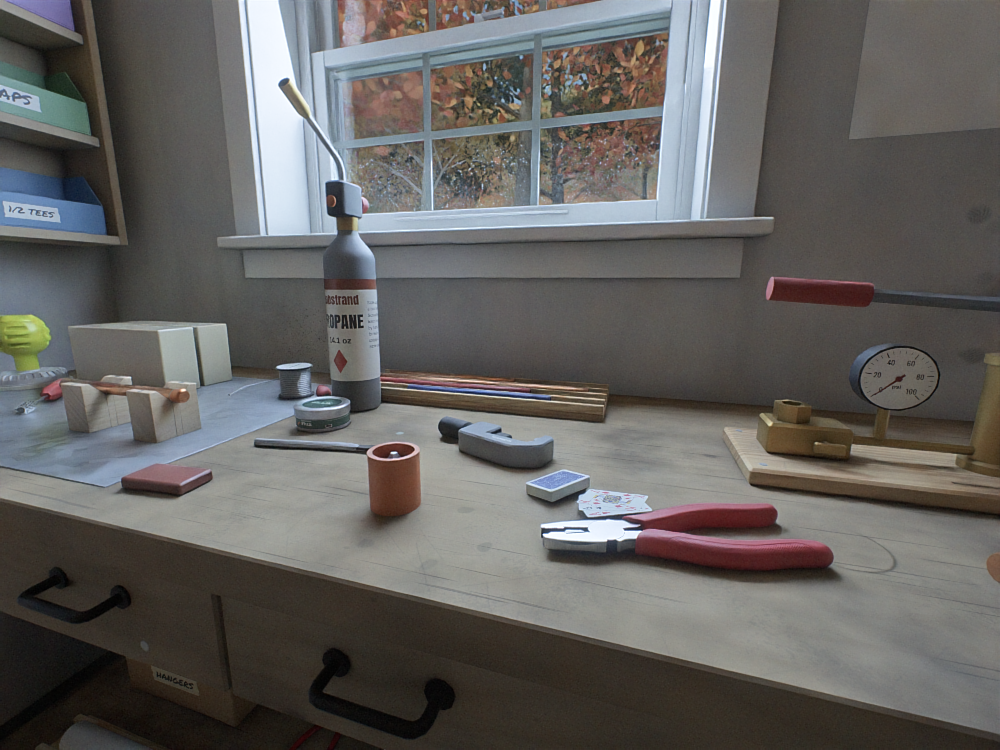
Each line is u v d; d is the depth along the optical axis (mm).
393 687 363
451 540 339
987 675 223
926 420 649
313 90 1037
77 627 492
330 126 1051
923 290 645
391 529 354
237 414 659
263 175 950
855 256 662
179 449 519
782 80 650
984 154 598
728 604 272
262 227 964
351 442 549
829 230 666
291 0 992
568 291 800
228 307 1047
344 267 631
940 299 413
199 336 818
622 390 804
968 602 275
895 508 391
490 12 895
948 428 613
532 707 325
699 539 312
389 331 927
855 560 317
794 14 632
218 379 862
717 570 305
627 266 749
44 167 995
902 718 203
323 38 1044
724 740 284
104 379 616
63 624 500
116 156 1065
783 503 399
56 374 848
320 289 959
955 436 580
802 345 705
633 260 744
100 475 448
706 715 232
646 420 643
